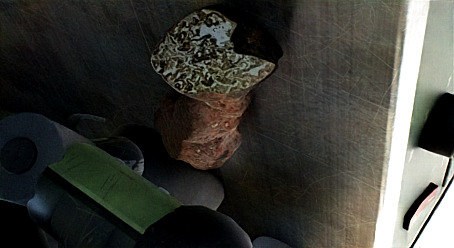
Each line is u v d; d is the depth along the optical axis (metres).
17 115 0.135
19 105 0.602
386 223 0.415
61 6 0.401
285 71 0.326
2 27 0.477
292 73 0.324
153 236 0.121
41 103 0.564
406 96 0.309
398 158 0.357
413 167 0.505
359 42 0.279
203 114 0.347
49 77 0.506
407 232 0.632
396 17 0.255
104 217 0.125
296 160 0.394
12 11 0.445
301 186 0.419
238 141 0.385
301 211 0.450
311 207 0.436
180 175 0.456
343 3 0.265
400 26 0.259
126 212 0.124
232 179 0.470
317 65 0.308
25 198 0.131
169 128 0.383
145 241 0.121
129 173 0.131
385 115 0.310
